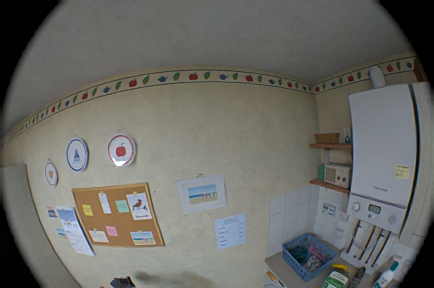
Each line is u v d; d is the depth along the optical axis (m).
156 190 0.724
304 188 1.008
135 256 0.695
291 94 0.922
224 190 0.810
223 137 0.805
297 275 0.684
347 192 0.641
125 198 0.668
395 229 0.206
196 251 0.807
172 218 0.756
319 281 0.541
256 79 0.837
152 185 0.717
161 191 0.732
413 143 0.160
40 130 0.422
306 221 1.062
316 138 0.924
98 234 0.609
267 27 0.411
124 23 0.268
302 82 0.952
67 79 0.385
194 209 0.770
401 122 0.216
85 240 0.558
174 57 0.611
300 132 0.960
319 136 0.890
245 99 0.825
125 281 0.502
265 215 0.923
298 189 0.988
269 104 0.873
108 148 0.621
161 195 0.733
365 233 0.511
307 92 0.970
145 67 0.636
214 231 0.830
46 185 0.464
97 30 0.229
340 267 0.556
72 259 0.506
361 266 0.419
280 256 0.950
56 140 0.498
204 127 0.773
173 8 0.277
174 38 0.455
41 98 0.333
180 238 0.774
